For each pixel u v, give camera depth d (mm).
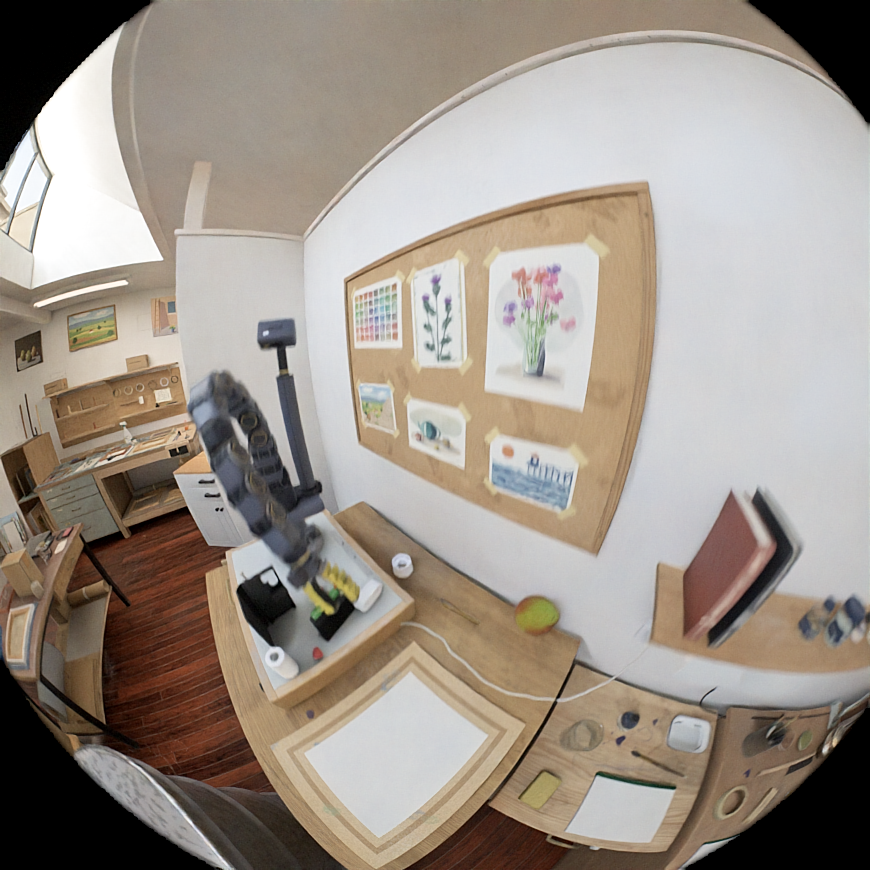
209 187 658
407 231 529
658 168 182
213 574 537
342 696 311
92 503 826
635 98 137
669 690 274
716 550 199
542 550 491
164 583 932
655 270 235
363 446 915
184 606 855
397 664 399
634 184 207
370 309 687
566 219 295
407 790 131
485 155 341
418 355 592
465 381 515
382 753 200
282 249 936
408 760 192
